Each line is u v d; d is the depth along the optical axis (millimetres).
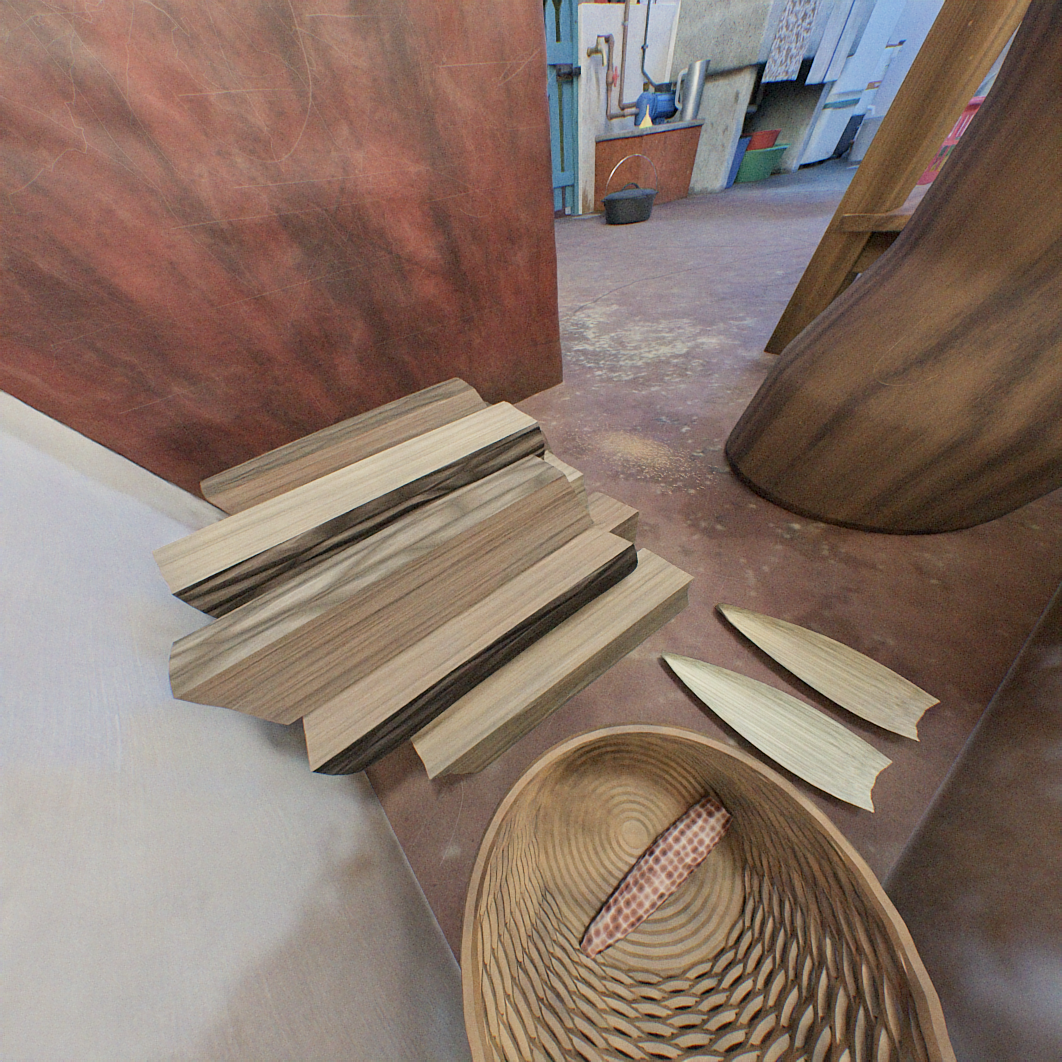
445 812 266
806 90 2326
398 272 417
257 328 376
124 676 191
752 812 209
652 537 424
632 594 300
